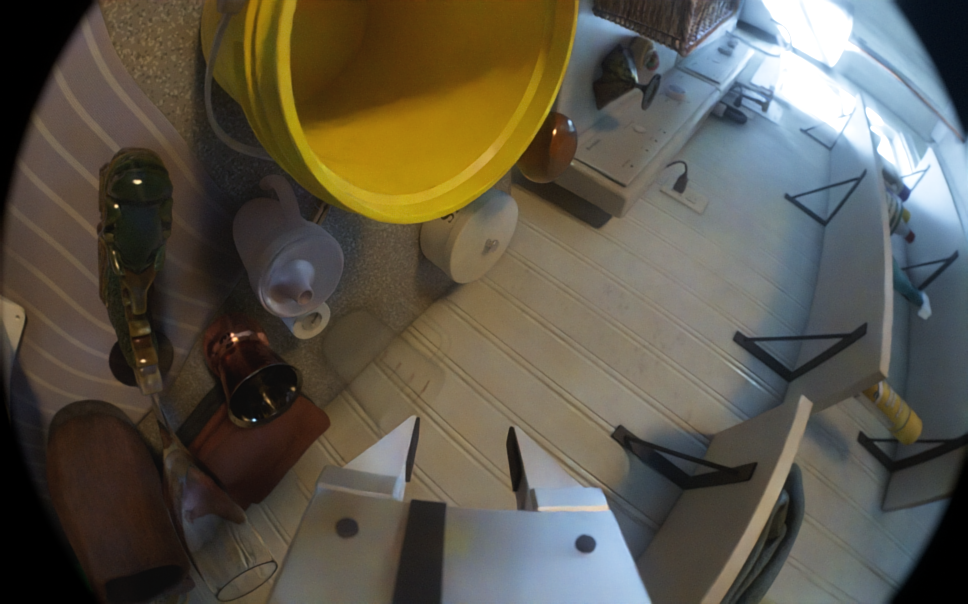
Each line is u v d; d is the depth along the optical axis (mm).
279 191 231
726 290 648
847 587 318
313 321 339
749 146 903
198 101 188
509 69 205
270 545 439
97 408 200
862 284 427
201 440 310
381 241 453
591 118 702
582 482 493
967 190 732
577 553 81
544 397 563
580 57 531
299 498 483
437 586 63
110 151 148
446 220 476
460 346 613
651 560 385
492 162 211
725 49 1003
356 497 90
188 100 181
